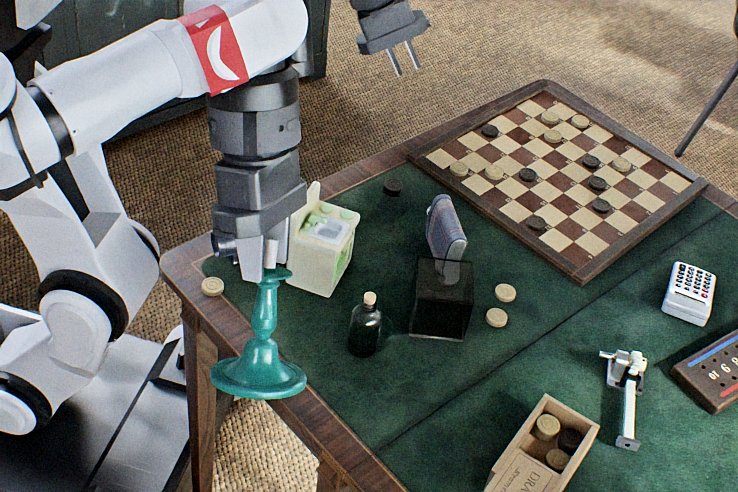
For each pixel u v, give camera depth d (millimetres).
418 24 1525
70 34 2261
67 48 2278
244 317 1270
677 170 1596
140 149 2619
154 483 1657
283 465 1931
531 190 1521
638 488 1141
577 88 3097
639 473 1157
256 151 874
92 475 1662
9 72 725
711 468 1175
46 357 1544
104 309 1382
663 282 1413
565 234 1451
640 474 1156
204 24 792
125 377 1843
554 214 1483
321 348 1245
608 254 1420
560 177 1554
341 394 1194
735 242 1500
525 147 1604
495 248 1426
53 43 2234
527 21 3384
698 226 1518
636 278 1412
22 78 1231
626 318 1349
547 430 1164
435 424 1176
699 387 1247
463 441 1162
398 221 1446
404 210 1466
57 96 753
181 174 2561
